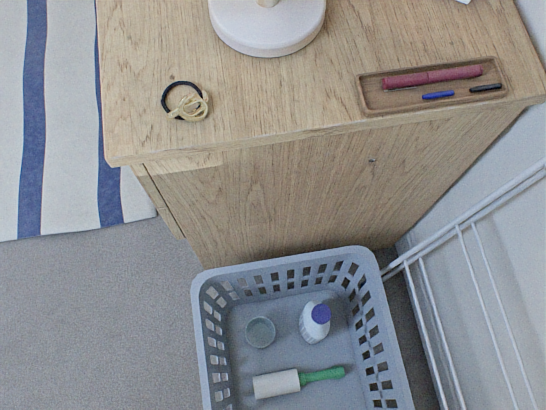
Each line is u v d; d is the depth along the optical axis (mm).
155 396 1124
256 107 552
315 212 868
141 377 1138
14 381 1130
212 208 756
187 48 581
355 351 1151
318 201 814
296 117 549
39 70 1438
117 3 603
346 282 1228
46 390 1125
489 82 565
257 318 1188
